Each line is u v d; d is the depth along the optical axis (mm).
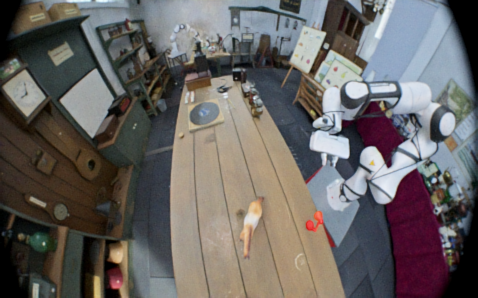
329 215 505
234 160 619
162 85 2482
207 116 784
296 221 433
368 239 726
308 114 2036
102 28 691
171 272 763
